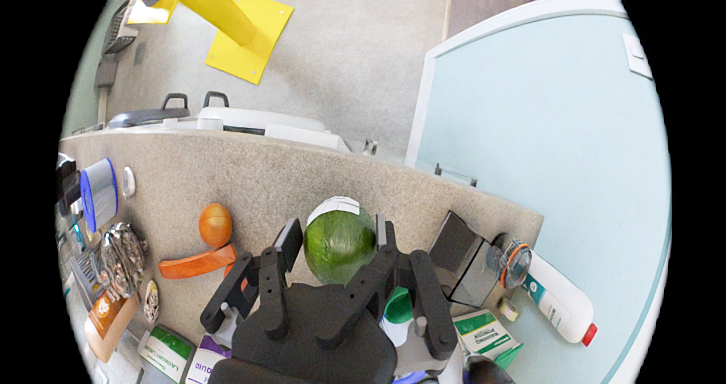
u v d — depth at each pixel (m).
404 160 0.613
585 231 0.203
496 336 0.278
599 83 0.129
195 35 0.666
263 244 0.228
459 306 0.330
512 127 0.431
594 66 0.129
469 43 0.606
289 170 0.208
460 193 0.253
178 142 0.166
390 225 0.148
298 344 0.072
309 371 0.062
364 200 0.233
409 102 1.062
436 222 0.260
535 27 0.279
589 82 0.159
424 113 0.981
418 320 0.077
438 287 0.090
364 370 0.063
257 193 0.208
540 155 0.337
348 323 0.075
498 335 0.279
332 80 0.960
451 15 0.906
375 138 1.097
